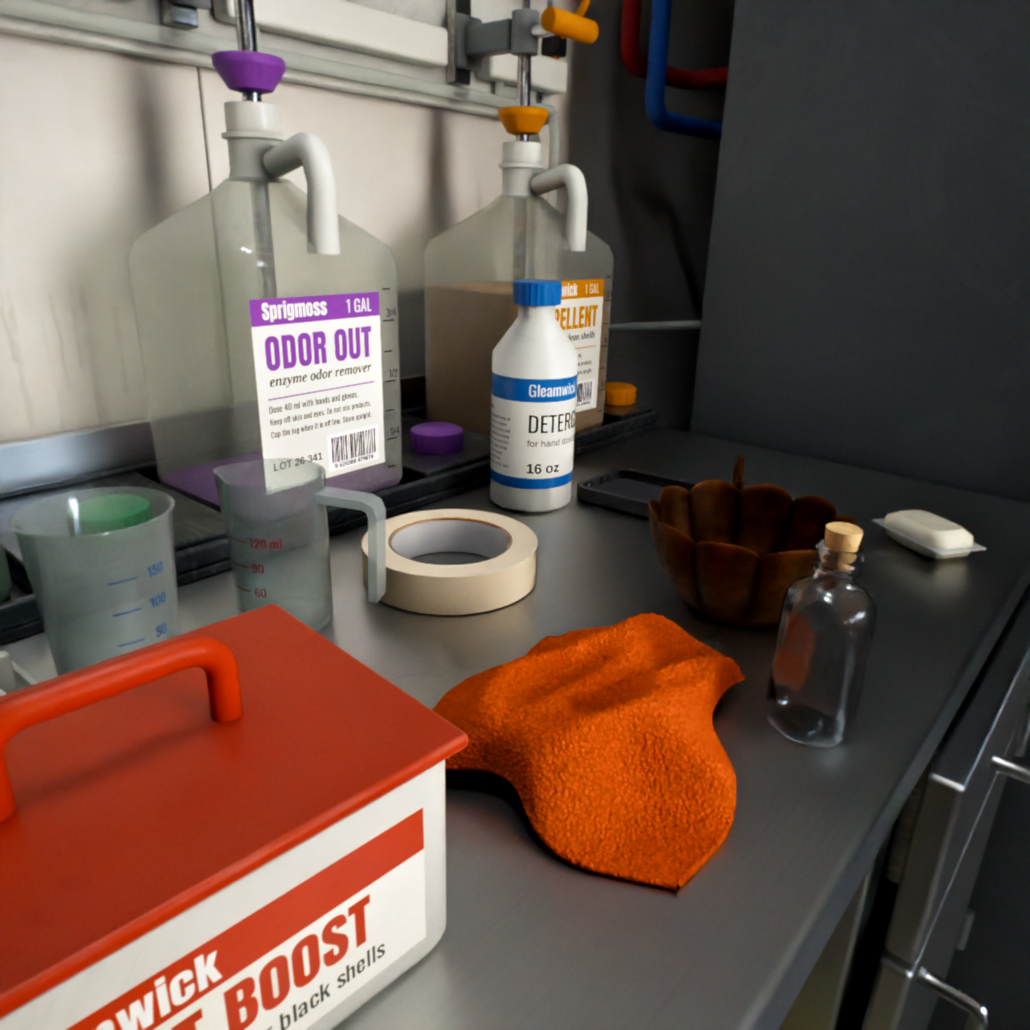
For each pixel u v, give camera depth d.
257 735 0.221
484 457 0.690
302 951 0.201
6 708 0.184
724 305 0.847
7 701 0.185
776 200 0.783
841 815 0.311
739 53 0.771
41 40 0.530
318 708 0.234
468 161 0.848
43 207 0.556
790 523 0.499
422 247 0.829
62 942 0.157
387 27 0.679
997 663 0.499
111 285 0.603
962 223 0.684
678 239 1.216
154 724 0.225
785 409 0.831
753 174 0.792
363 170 0.750
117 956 0.163
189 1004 0.179
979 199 0.671
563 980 0.240
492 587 0.461
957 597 0.500
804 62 0.735
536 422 0.596
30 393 0.579
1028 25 0.621
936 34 0.662
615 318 1.138
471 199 0.865
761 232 0.801
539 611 0.468
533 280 0.595
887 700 0.388
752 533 0.514
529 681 0.342
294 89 0.677
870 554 0.564
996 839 0.797
